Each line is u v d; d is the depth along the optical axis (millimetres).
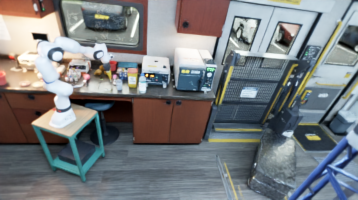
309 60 2247
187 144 2689
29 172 2066
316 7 2148
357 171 2702
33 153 2256
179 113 2220
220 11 1830
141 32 2178
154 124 2279
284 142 2479
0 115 1959
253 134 3035
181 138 2482
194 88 2061
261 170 2065
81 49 1703
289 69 2525
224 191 2191
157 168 2316
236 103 2832
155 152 2504
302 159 2753
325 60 2710
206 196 2115
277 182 2031
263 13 2250
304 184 298
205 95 2113
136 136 2366
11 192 1881
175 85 2145
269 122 3084
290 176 2059
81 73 2120
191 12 1806
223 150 2689
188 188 2162
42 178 2033
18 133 2126
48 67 1417
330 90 3085
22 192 1895
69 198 1908
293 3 2093
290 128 2603
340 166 294
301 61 2366
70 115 1743
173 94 2044
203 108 2216
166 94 2026
